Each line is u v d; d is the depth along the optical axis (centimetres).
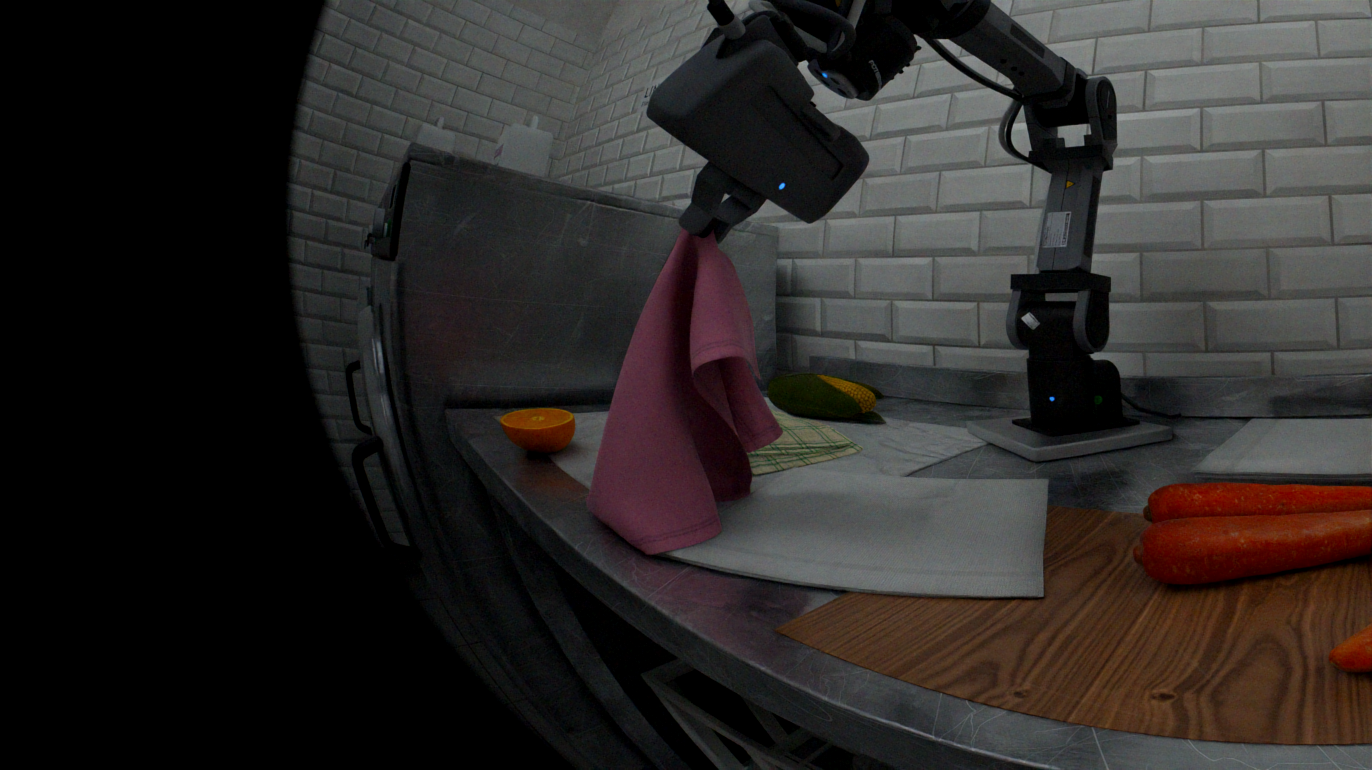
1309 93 75.0
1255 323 69.4
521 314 26.5
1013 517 28.7
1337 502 28.4
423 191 14.1
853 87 29.2
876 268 74.4
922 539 23.2
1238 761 8.9
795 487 27.0
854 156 33.5
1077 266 56.2
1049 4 81.3
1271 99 75.2
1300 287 69.9
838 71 27.8
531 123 56.0
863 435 45.1
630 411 16.1
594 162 88.0
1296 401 65.3
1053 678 12.7
